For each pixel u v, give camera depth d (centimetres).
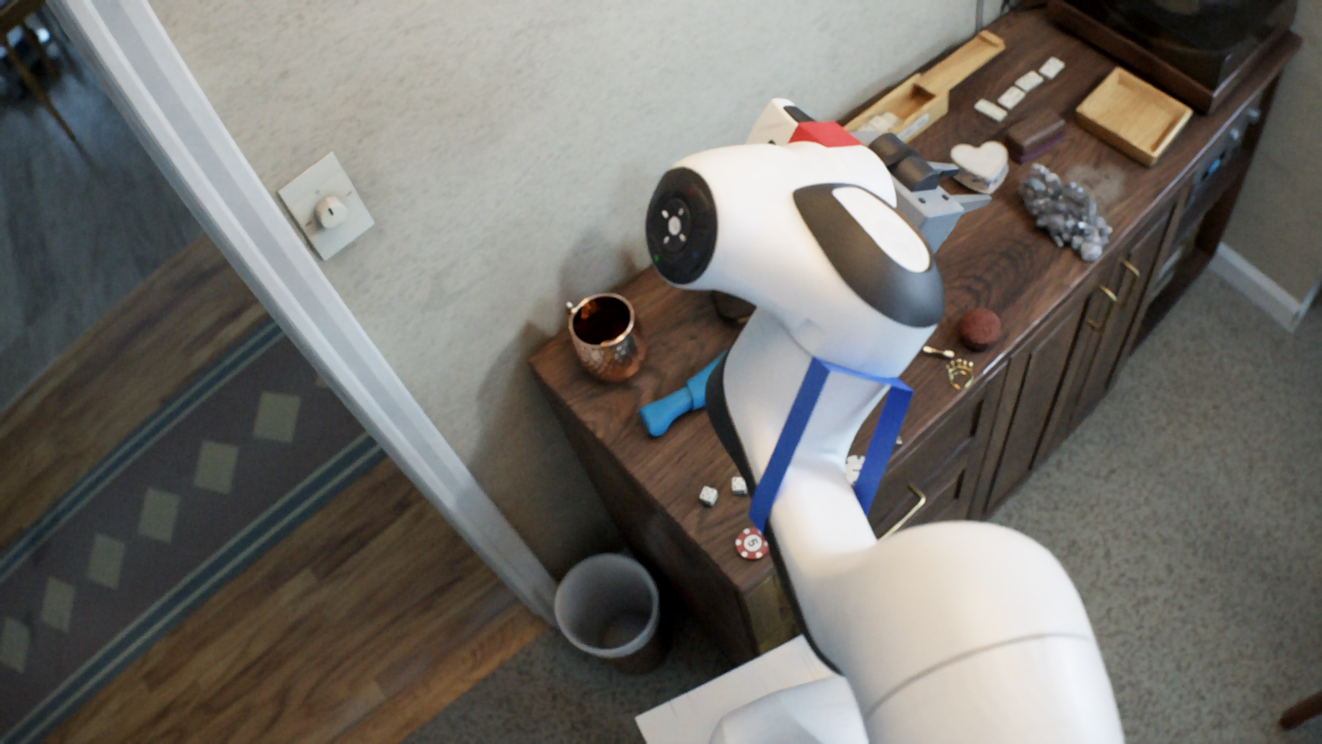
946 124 138.1
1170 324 202.0
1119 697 160.6
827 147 60.6
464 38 90.0
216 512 217.8
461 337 118.6
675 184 53.7
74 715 192.0
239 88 76.5
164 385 244.5
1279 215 178.8
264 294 93.4
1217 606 165.3
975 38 142.1
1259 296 198.0
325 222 90.6
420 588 198.9
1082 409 177.6
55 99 358.9
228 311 254.9
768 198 53.1
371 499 213.0
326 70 81.8
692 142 123.7
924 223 64.9
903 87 137.6
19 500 232.4
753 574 105.9
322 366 105.5
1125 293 144.0
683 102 117.5
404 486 213.5
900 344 52.1
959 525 39.9
